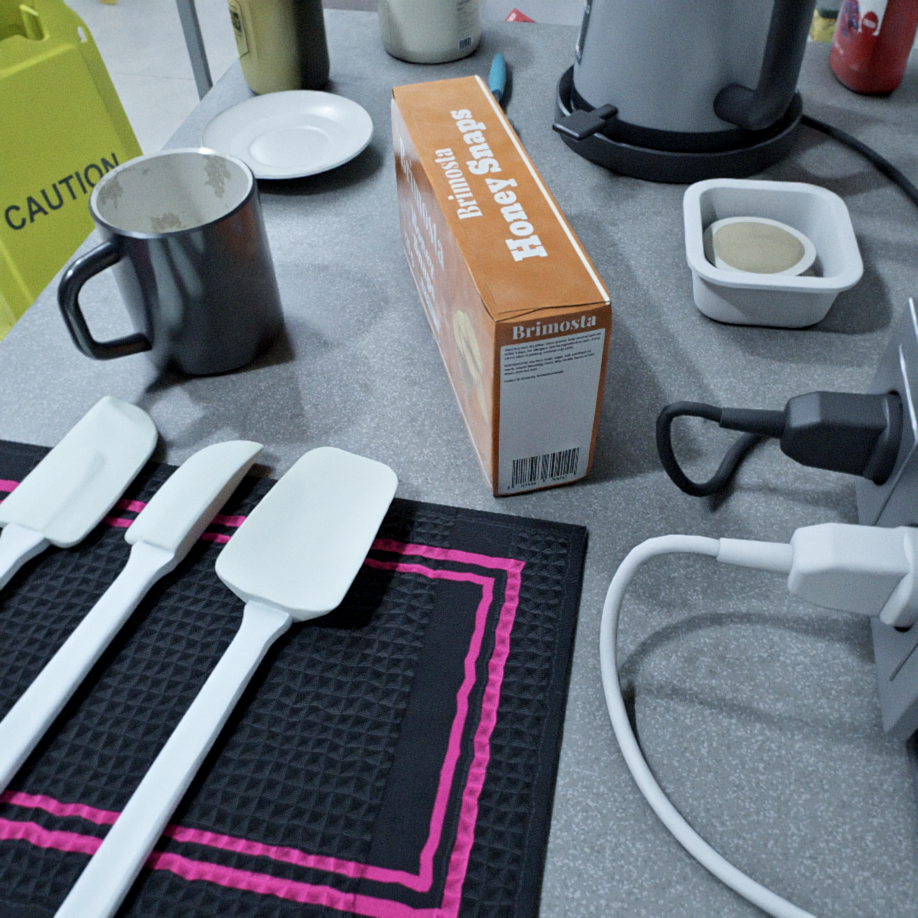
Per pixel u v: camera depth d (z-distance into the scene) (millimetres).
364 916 308
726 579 403
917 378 346
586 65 626
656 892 315
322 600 375
